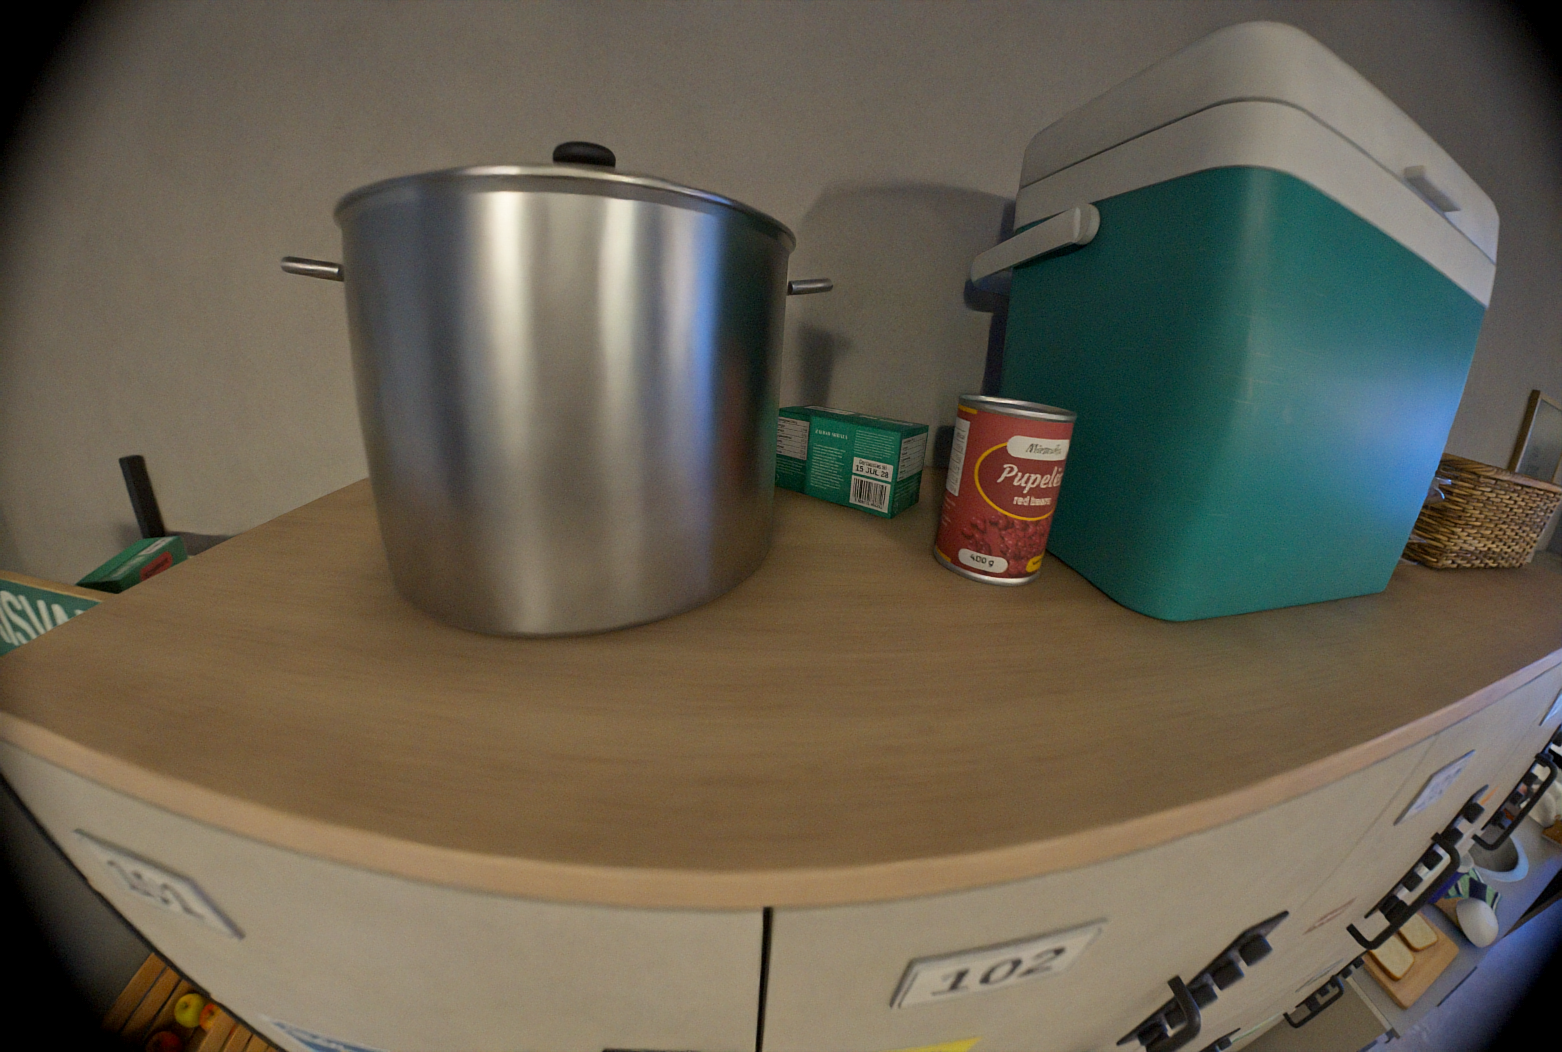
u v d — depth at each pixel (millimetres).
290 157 377
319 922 118
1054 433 259
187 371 431
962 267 506
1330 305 189
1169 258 220
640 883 112
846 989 148
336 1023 160
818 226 480
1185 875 152
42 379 381
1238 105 164
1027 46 424
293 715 131
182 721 112
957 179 473
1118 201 253
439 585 189
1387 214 172
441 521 178
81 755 86
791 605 253
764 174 457
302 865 105
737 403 225
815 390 538
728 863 117
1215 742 159
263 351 443
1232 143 172
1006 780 148
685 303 186
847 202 474
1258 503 226
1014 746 163
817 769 152
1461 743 184
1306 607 269
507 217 144
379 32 349
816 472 421
